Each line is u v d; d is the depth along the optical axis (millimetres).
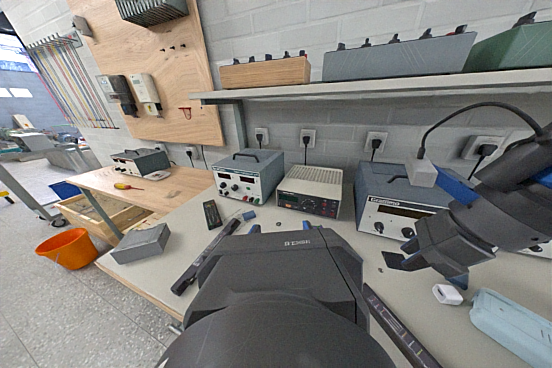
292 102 740
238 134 879
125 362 805
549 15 406
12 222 1839
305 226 163
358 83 385
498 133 537
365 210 429
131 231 447
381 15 513
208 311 64
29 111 4911
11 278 1226
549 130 162
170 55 822
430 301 310
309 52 629
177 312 308
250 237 119
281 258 94
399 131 638
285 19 609
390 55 375
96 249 1397
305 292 64
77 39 1066
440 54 344
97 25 908
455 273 229
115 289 1129
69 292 1120
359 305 63
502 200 193
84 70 1194
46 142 1597
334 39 583
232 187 594
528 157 172
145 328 926
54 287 1154
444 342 258
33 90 4923
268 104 787
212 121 917
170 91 931
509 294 317
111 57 981
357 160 751
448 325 277
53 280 1202
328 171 668
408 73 377
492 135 536
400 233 422
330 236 110
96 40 963
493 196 201
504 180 187
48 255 1129
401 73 382
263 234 122
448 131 582
